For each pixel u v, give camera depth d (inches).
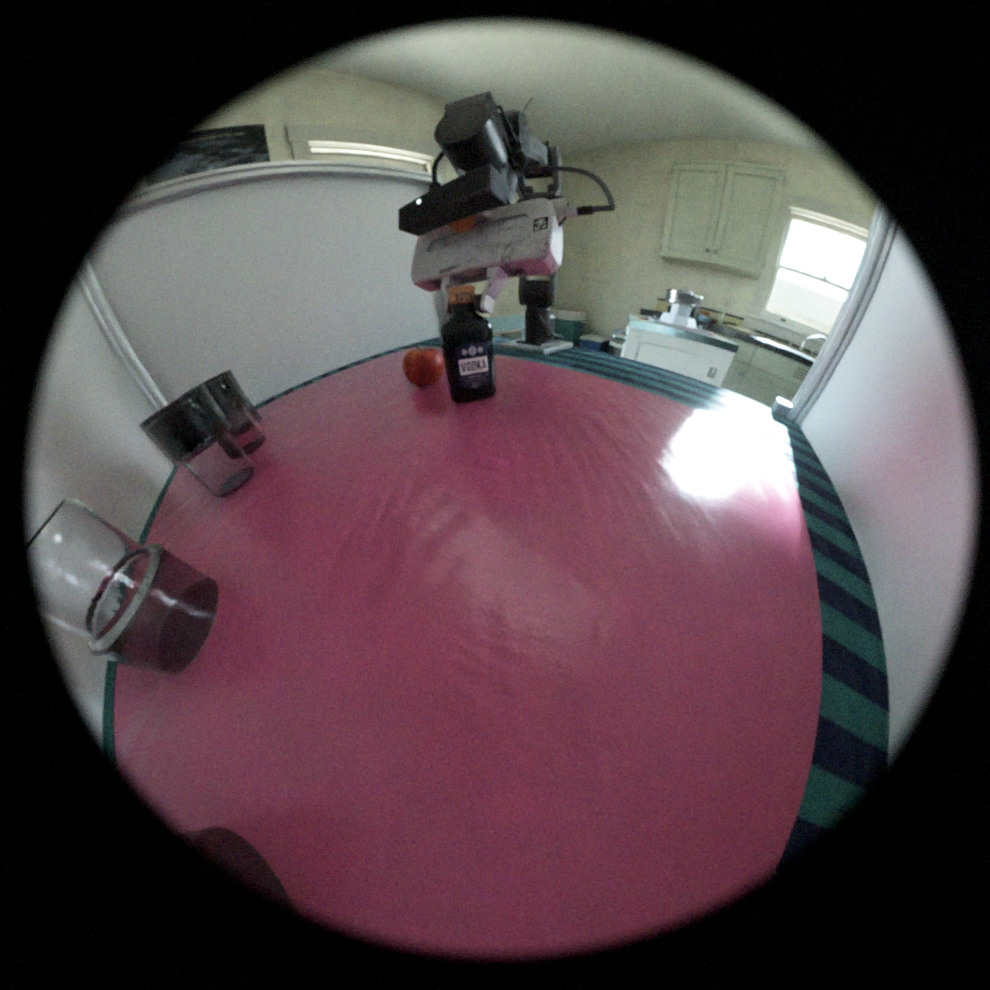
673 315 39.10
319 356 20.20
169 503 7.14
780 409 11.26
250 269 10.89
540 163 8.38
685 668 3.21
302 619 4.09
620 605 4.30
